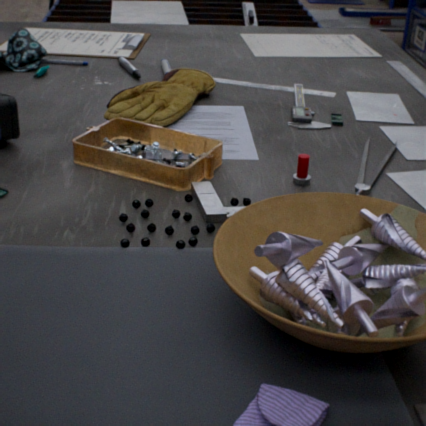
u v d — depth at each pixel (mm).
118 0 2523
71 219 843
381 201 749
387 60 1547
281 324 563
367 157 1048
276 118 1184
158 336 644
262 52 1561
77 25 1734
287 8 2573
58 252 768
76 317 665
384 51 1617
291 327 554
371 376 604
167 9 2397
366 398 579
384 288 675
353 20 5059
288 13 2488
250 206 725
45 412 552
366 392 586
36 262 748
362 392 586
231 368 608
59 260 754
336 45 1645
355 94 1314
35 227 822
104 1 2519
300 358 623
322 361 620
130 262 755
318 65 1487
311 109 1232
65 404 561
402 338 536
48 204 875
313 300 599
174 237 814
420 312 593
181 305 688
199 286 719
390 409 569
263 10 2477
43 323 654
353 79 1406
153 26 1751
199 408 563
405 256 715
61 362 606
